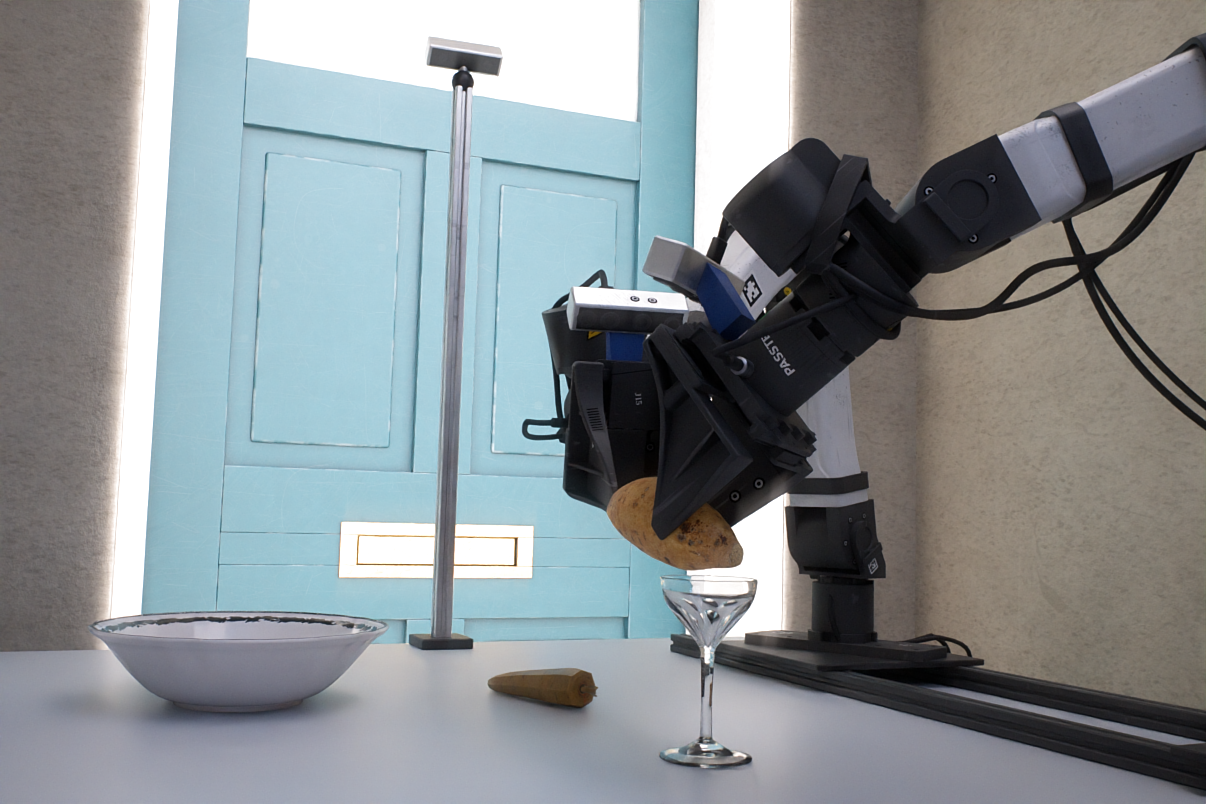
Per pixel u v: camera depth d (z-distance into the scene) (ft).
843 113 6.090
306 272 5.760
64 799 2.076
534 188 6.281
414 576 5.827
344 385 5.794
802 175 2.298
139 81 4.752
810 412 3.863
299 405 5.703
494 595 5.991
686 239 6.566
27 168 4.569
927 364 6.075
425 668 3.856
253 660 2.829
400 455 5.898
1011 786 2.385
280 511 5.609
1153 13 4.872
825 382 2.362
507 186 6.203
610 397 2.905
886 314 2.273
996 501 5.549
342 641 2.933
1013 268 5.538
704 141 6.522
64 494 4.539
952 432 5.865
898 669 4.013
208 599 5.454
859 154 6.111
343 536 5.705
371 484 5.787
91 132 4.668
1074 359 5.155
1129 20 4.987
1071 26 5.291
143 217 4.725
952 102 6.018
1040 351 5.346
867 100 6.156
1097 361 5.035
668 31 6.615
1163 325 4.732
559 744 2.680
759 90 6.072
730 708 3.238
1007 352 5.541
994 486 5.567
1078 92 5.228
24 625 4.454
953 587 5.789
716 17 6.491
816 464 3.863
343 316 5.816
